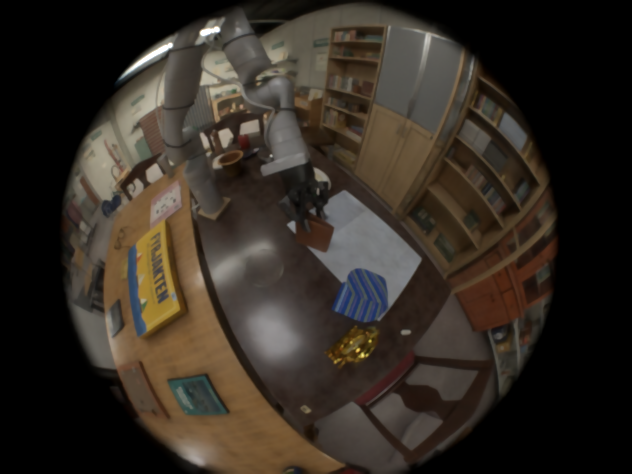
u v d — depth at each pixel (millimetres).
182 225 499
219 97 2603
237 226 519
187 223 504
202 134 2832
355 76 1143
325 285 437
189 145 286
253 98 200
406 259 490
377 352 340
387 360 325
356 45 666
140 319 258
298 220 368
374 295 411
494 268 484
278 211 560
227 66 1984
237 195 596
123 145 1485
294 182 306
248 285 422
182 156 286
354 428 556
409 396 312
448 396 541
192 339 309
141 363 193
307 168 298
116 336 195
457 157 855
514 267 443
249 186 625
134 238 447
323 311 399
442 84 391
